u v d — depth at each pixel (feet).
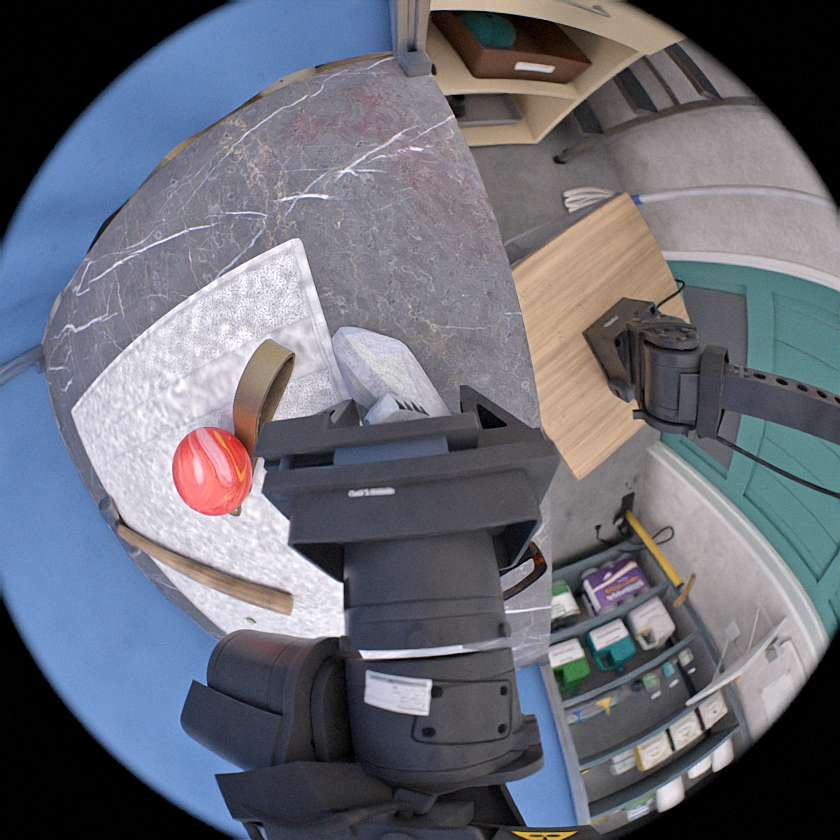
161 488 0.728
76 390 0.563
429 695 0.175
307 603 0.952
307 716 0.176
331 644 0.285
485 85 1.073
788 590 0.747
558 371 1.203
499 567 0.424
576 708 2.141
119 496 0.743
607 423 1.316
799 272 0.554
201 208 0.444
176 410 0.629
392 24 0.169
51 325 0.418
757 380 0.427
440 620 0.227
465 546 0.289
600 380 1.227
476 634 0.225
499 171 2.389
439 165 0.470
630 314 0.948
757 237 0.886
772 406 0.391
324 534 0.281
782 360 1.209
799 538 0.892
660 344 0.658
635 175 2.001
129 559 0.913
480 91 1.126
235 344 0.581
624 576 3.840
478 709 0.168
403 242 0.539
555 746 0.783
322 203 0.490
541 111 1.583
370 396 0.500
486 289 0.584
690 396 0.608
